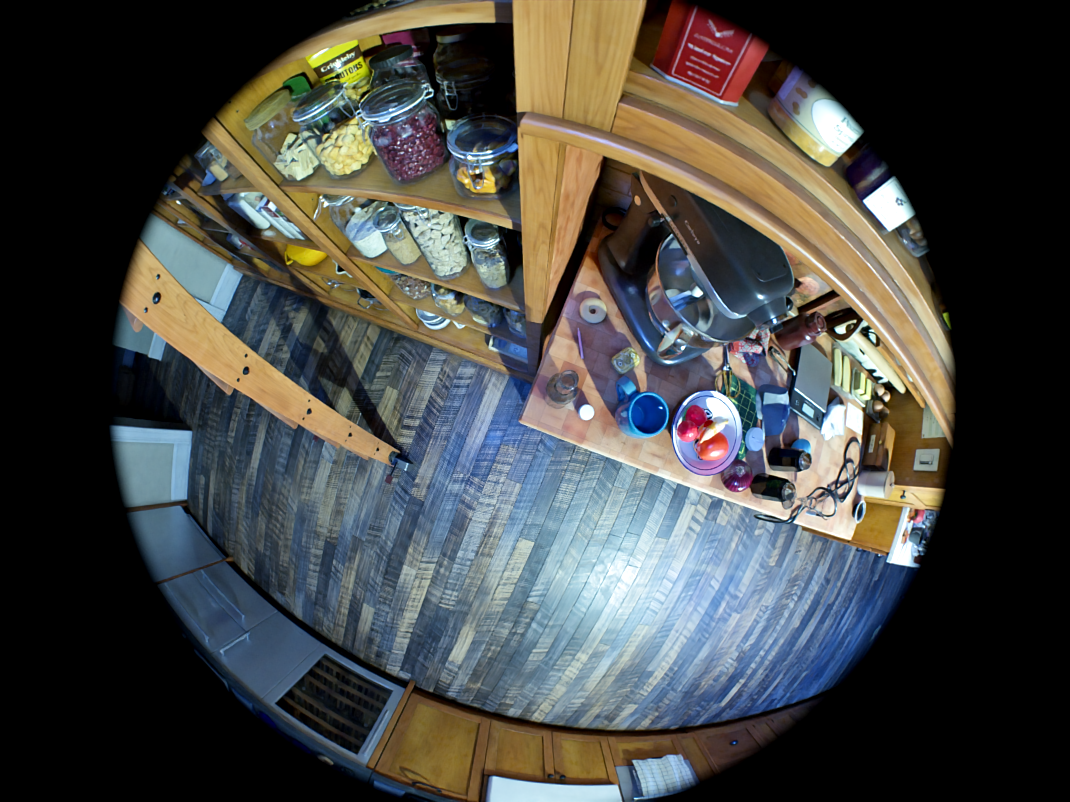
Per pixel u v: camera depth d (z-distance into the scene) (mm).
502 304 750
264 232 776
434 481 1542
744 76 98
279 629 1167
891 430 565
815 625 1394
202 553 1193
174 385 1584
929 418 417
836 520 632
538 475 1548
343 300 1455
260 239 861
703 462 633
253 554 1462
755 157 149
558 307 1045
